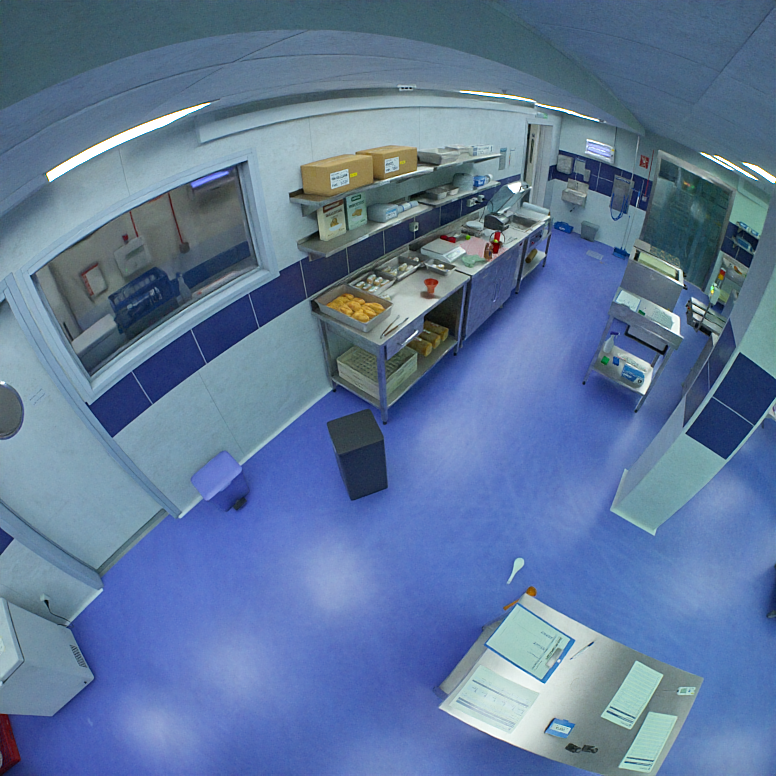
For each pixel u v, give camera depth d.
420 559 2.230
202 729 1.241
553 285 4.643
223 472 2.323
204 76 0.322
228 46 0.202
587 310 4.224
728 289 4.449
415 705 1.528
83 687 1.115
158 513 2.400
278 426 2.991
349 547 2.298
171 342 1.838
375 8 0.232
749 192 3.033
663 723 0.640
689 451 1.653
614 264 5.297
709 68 0.236
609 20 0.259
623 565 2.035
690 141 2.127
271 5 0.162
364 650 1.798
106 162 1.003
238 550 2.249
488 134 3.366
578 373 3.412
